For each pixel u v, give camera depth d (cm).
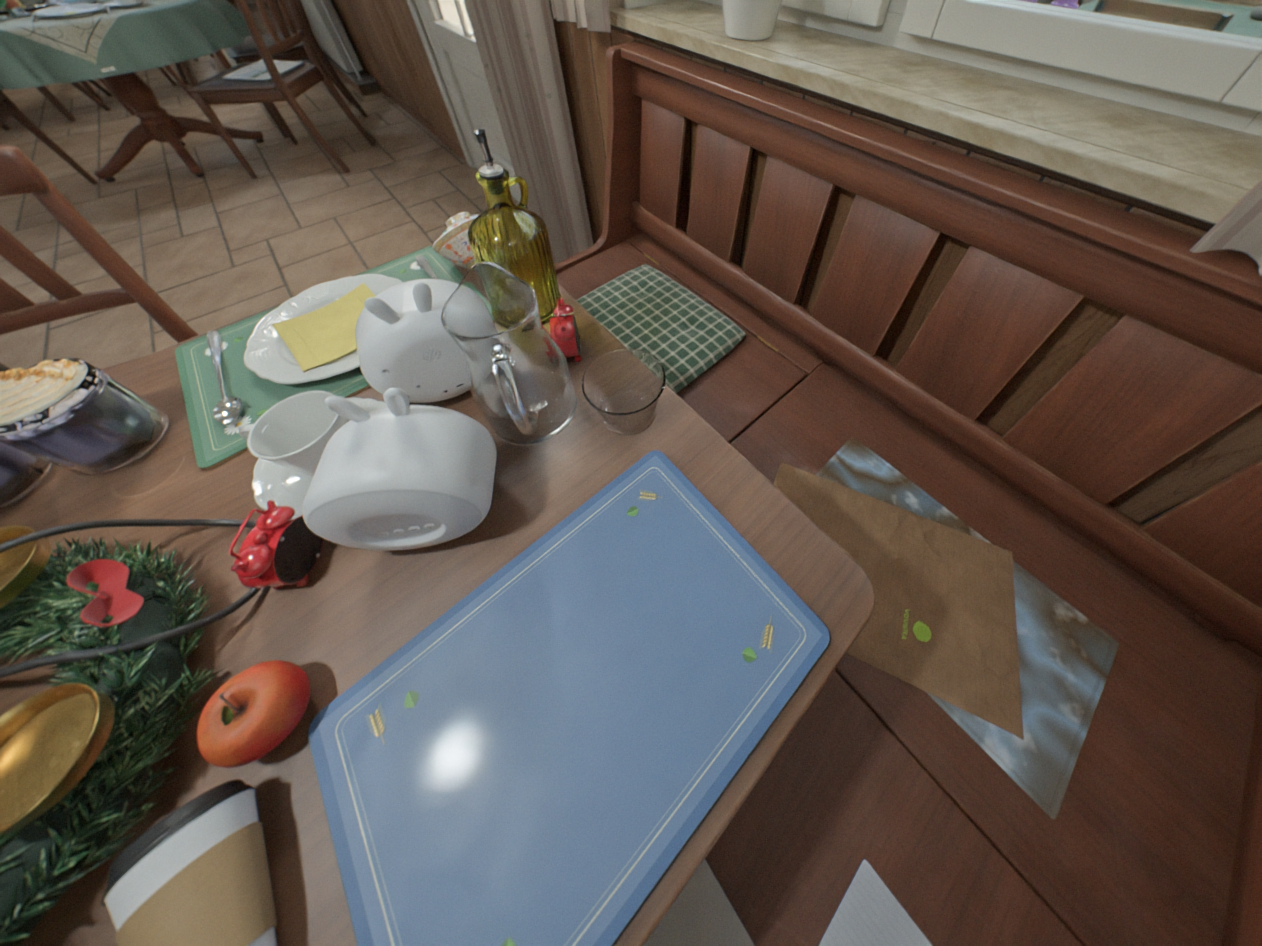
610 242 128.8
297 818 32.0
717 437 53.6
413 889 29.5
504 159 217.6
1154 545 63.3
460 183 241.2
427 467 36.8
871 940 46.2
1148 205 52.2
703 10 100.4
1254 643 59.2
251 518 46.4
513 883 29.7
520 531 45.8
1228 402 52.1
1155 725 58.2
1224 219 41.5
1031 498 73.9
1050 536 74.6
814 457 84.1
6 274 184.9
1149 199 49.5
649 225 123.1
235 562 37.4
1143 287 52.9
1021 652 63.4
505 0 109.5
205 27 216.4
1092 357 60.2
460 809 32.0
